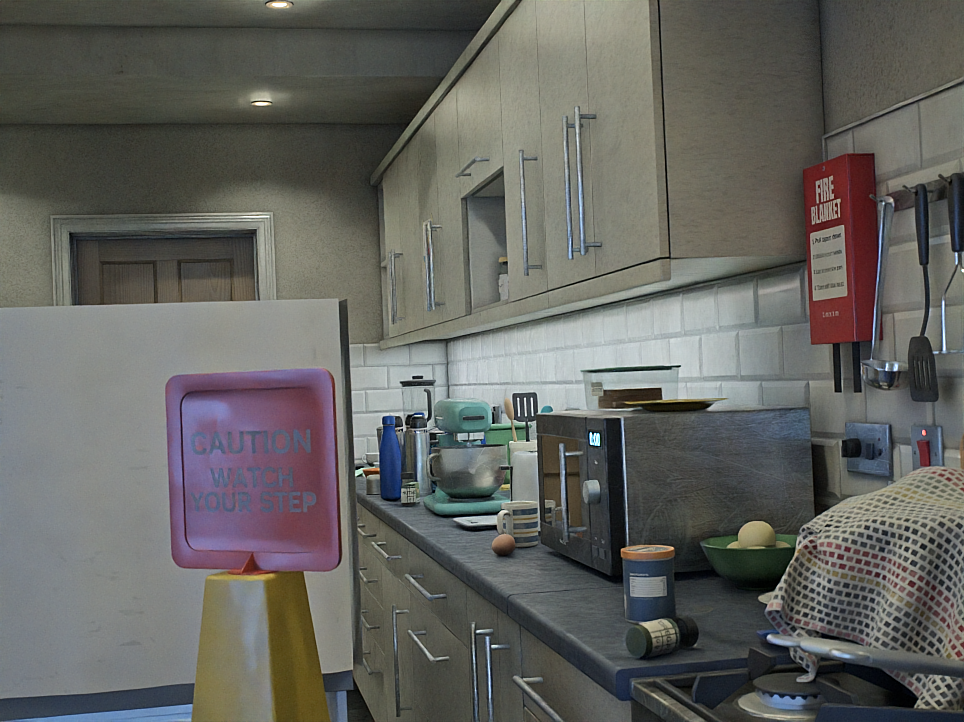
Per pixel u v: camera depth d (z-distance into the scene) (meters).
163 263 6.066
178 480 1.718
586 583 2.289
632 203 2.412
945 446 1.995
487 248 4.015
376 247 6.076
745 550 2.092
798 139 2.336
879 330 2.104
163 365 1.951
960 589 1.387
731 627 1.845
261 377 1.666
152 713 1.956
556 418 2.578
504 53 3.373
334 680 2.001
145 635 1.934
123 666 1.924
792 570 1.473
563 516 2.390
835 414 2.334
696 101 2.298
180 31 4.341
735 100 2.313
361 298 6.056
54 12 4.113
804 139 2.338
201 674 1.639
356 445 6.026
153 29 4.323
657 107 2.285
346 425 2.053
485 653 2.283
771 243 2.320
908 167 2.064
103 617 1.919
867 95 2.195
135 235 6.011
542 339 4.363
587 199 2.694
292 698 1.631
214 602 1.642
